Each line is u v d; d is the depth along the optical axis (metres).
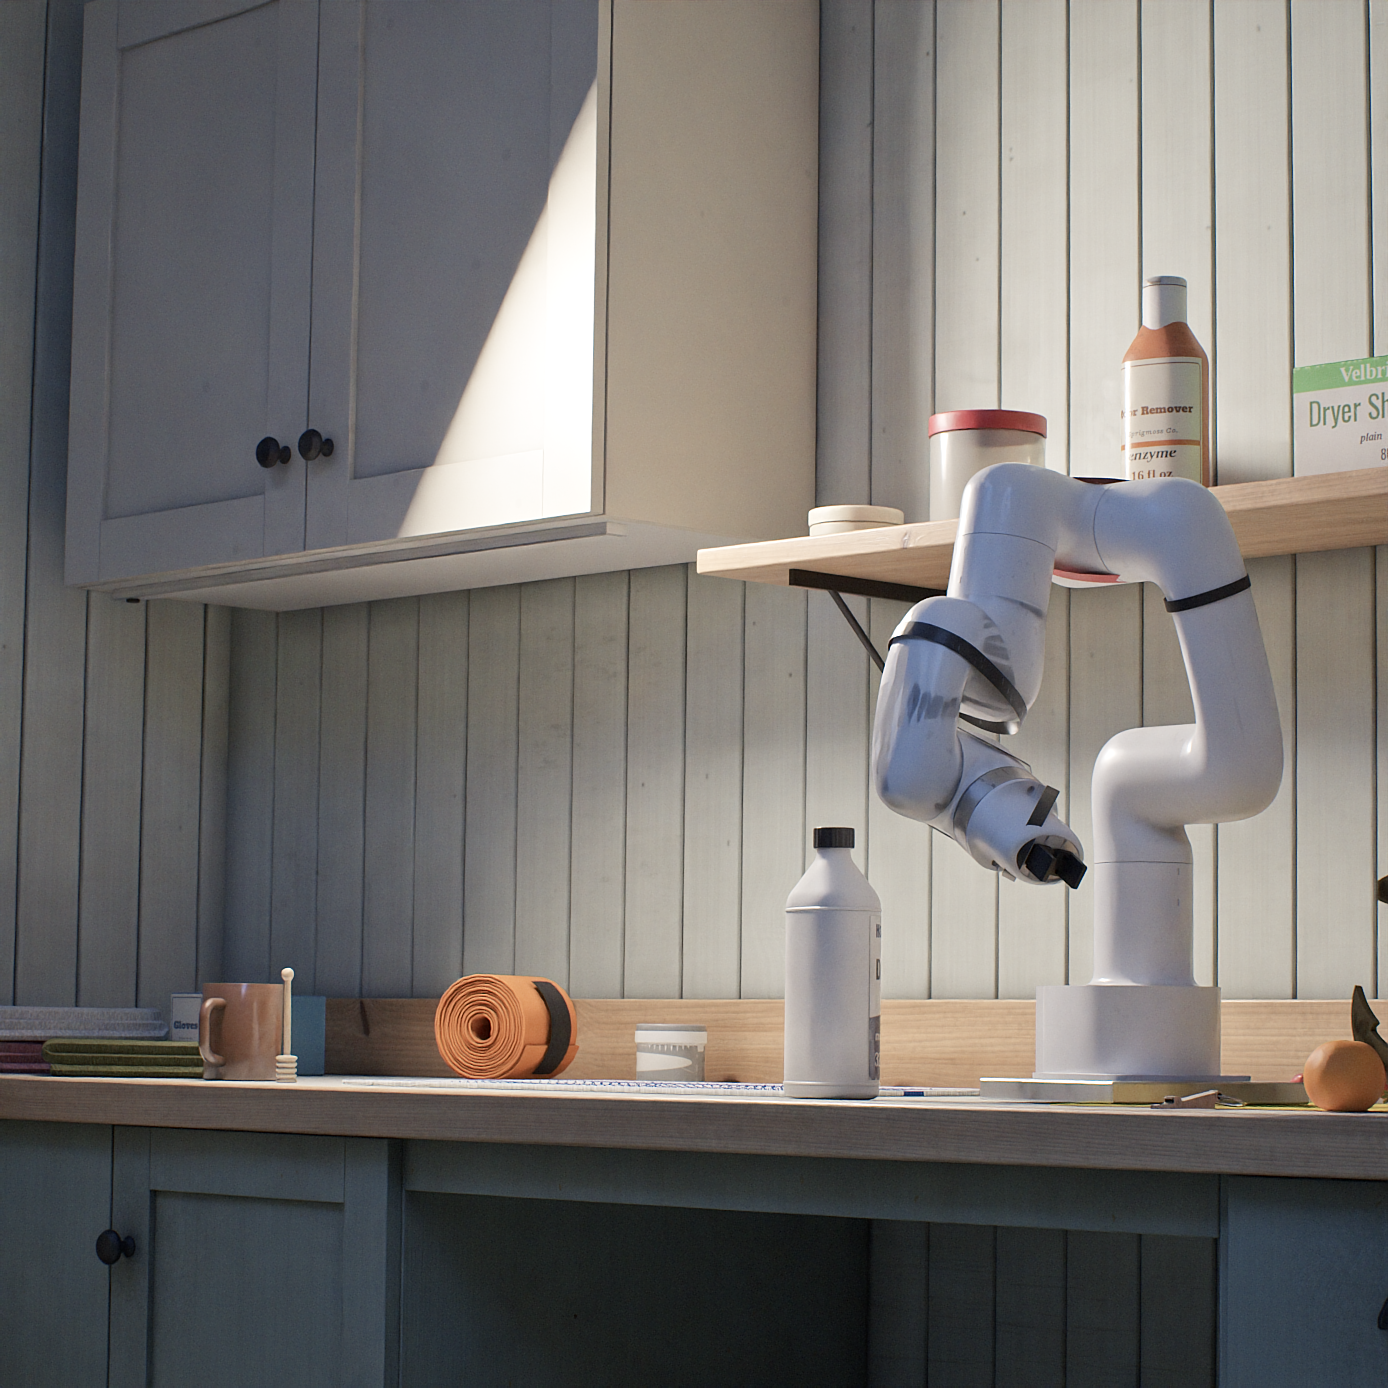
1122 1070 2.821
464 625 4.144
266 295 3.942
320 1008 4.059
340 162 3.853
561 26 3.614
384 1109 3.157
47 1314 3.544
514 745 4.068
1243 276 3.381
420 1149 3.187
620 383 3.566
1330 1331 2.464
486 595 4.121
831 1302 3.579
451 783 4.139
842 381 3.744
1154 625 3.427
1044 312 3.554
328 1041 4.234
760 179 3.725
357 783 4.261
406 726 4.204
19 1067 3.841
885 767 2.722
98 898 4.297
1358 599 3.261
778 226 3.740
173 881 4.377
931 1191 2.757
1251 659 2.786
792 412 3.739
